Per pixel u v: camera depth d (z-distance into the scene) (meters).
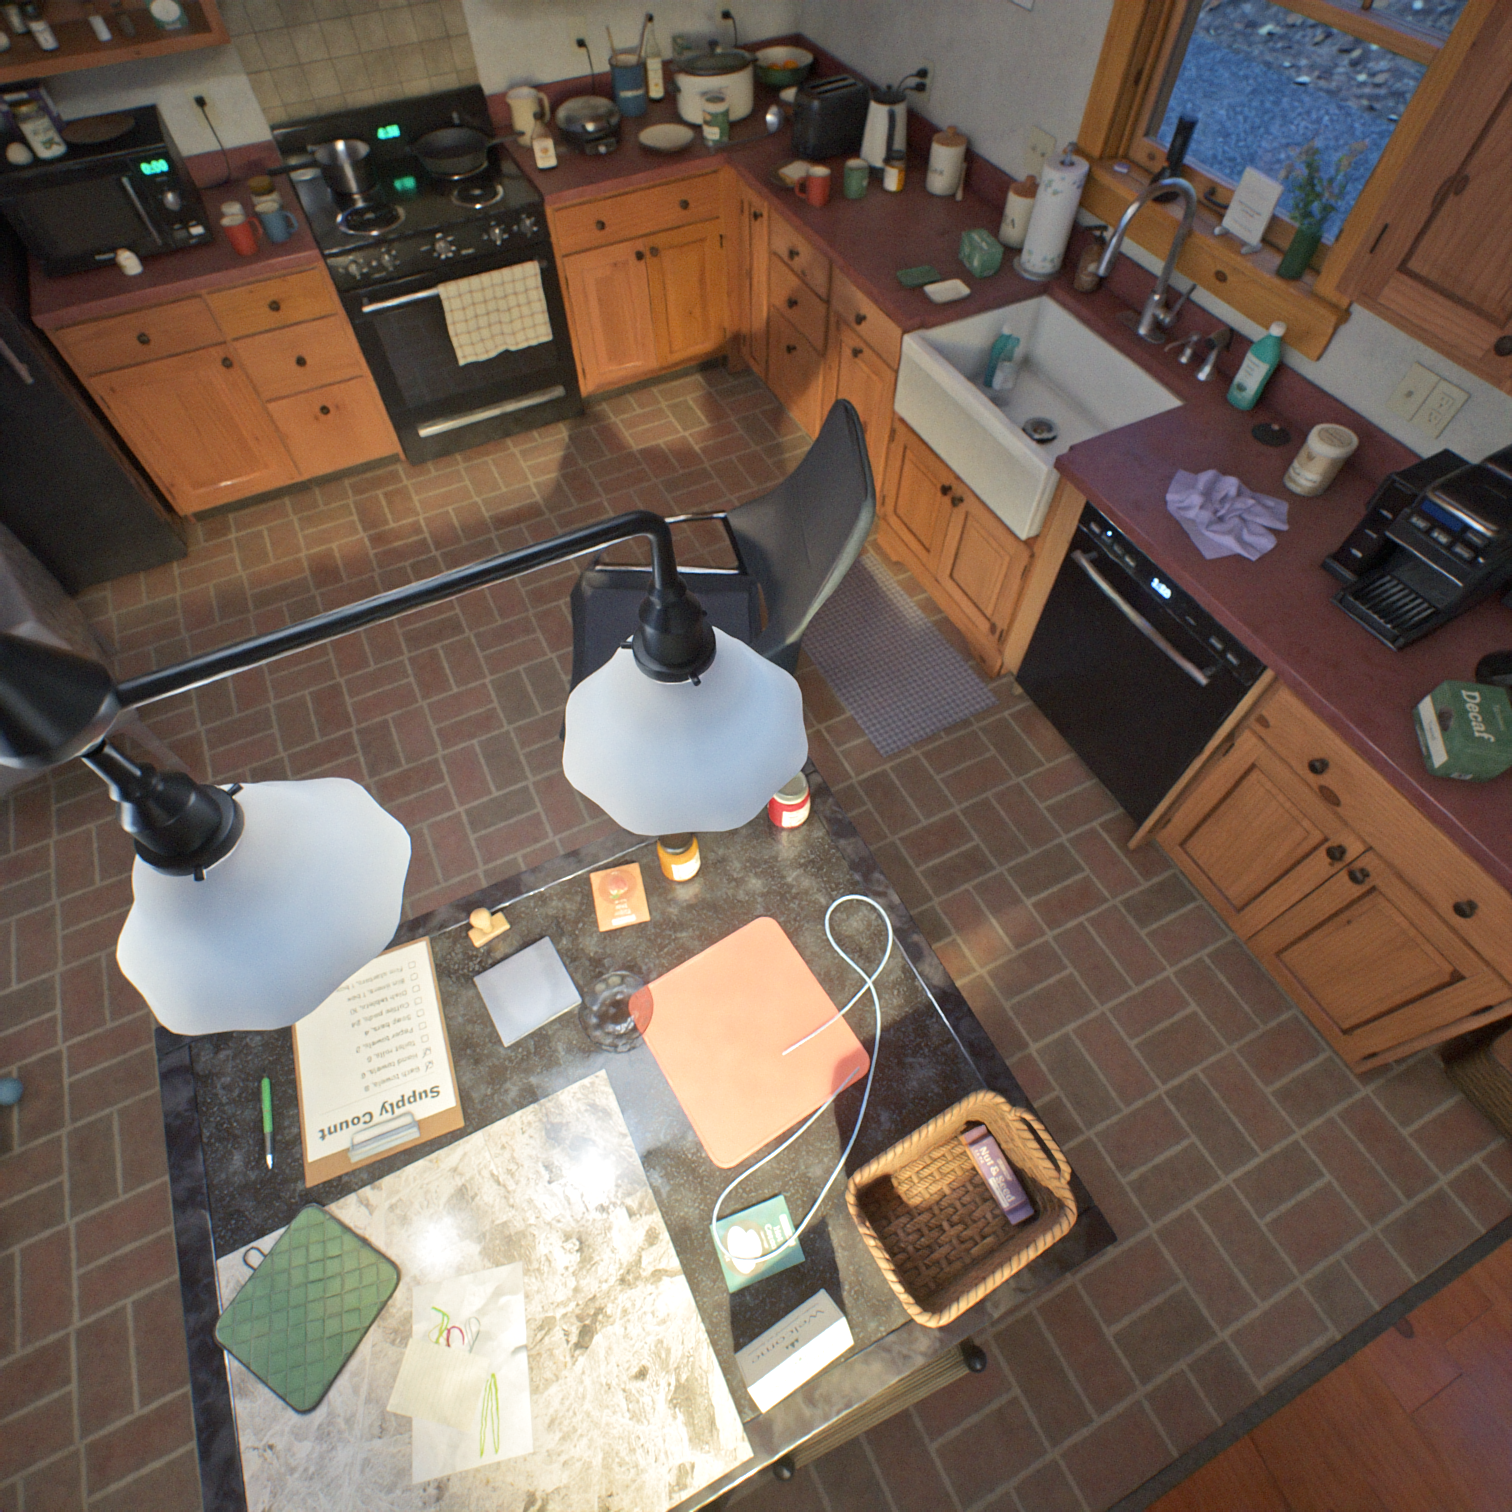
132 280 2.689
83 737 0.455
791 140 3.106
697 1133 1.277
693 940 1.446
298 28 2.830
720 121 3.087
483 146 3.140
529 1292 1.168
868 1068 1.327
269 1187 1.246
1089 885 2.485
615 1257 1.189
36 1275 1.982
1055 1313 1.914
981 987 2.324
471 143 3.174
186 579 3.227
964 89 2.827
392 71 3.022
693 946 1.440
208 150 2.968
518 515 3.398
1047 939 2.397
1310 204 1.963
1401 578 1.838
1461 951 1.681
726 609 2.504
